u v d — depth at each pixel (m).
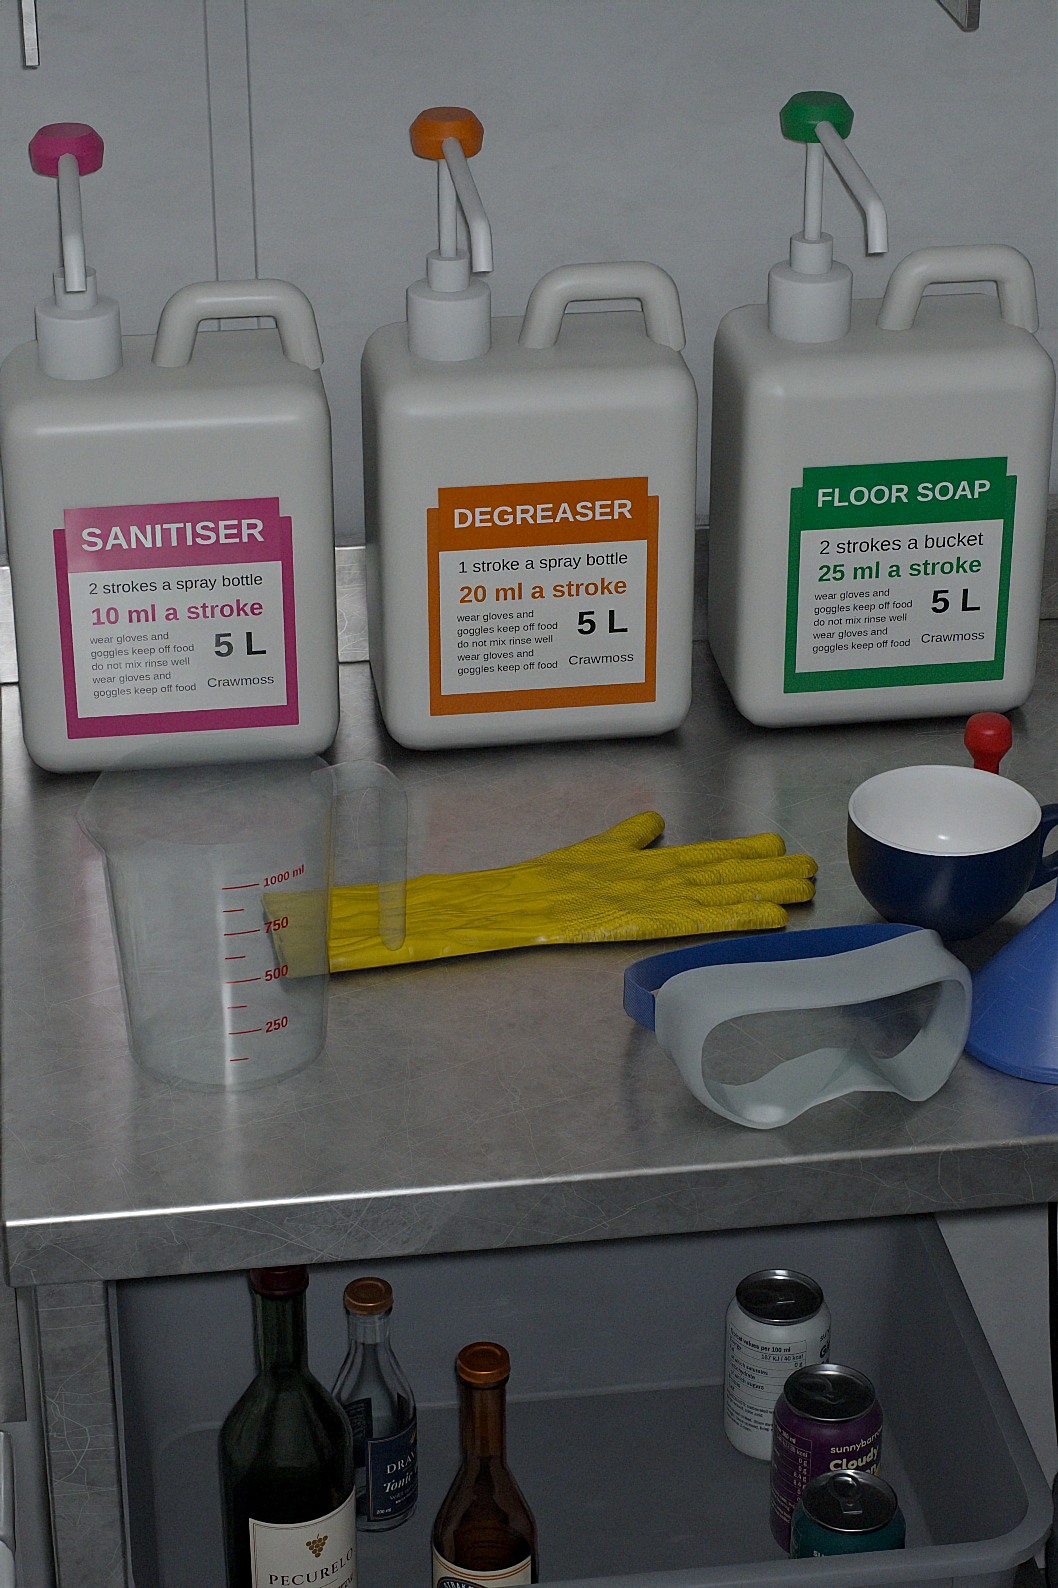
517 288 2.074
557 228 2.060
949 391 1.965
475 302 1.947
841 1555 1.896
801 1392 2.077
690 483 1.977
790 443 1.965
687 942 1.843
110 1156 1.663
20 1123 1.689
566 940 1.836
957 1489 2.073
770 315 1.995
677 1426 2.226
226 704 1.991
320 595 1.972
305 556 1.957
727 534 2.043
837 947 1.813
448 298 1.944
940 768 1.882
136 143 2.000
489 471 1.948
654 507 1.972
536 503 1.960
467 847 1.937
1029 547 2.019
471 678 2.005
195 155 2.009
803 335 1.981
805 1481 2.068
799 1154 1.664
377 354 1.987
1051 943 1.727
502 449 1.943
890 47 2.036
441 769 2.022
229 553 1.948
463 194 1.825
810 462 1.973
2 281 2.027
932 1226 2.173
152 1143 1.673
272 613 1.969
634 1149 1.668
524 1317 2.230
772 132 2.051
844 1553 1.963
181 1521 2.144
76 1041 1.756
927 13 2.030
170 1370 2.204
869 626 2.025
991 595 2.027
